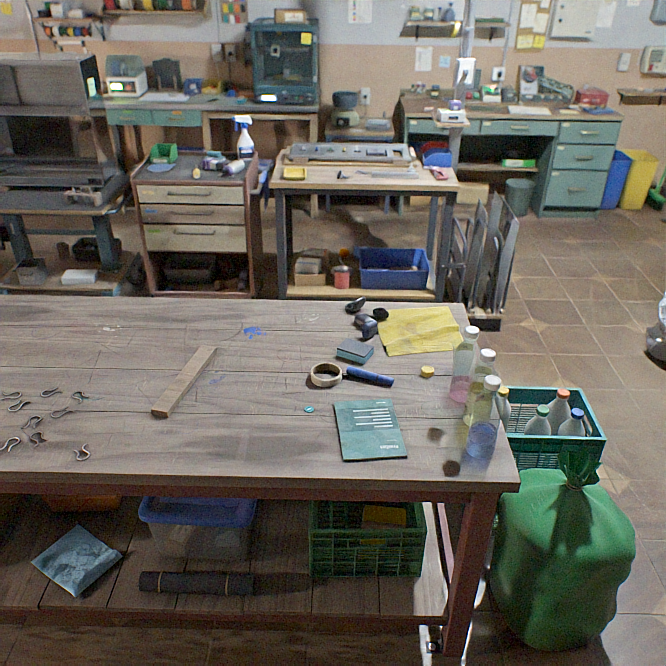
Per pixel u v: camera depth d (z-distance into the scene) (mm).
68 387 1615
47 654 1778
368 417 1515
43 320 1899
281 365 1710
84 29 4356
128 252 3587
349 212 4745
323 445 1439
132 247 4155
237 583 1696
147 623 1863
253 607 1694
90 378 1649
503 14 4399
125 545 1863
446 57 4559
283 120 4830
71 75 3047
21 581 1754
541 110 4310
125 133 4908
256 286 3310
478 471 1373
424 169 3033
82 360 1720
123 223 4507
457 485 1356
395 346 1784
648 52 4437
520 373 2977
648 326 3067
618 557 1592
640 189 4761
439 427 1498
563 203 4579
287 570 1795
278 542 1879
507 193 4646
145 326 1876
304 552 1849
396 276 3176
